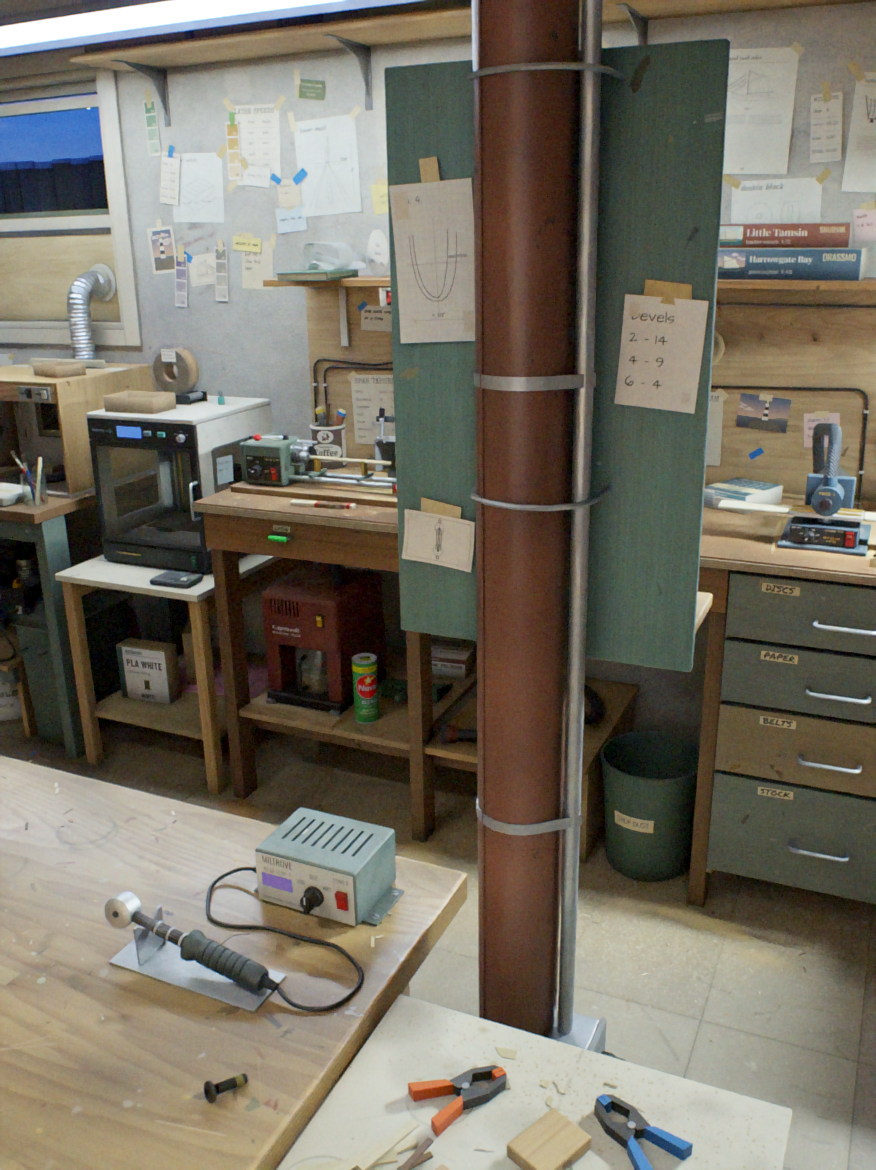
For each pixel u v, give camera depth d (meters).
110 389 3.164
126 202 3.218
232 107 2.981
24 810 1.382
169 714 3.078
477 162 0.874
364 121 2.831
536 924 1.088
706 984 2.183
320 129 2.890
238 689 2.854
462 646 3.121
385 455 2.709
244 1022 1.000
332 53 2.810
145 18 2.490
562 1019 1.142
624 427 0.971
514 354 0.898
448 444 1.052
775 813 2.263
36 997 1.035
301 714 2.833
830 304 2.459
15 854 1.282
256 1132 0.873
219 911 1.168
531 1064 0.968
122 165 3.181
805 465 2.595
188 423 2.780
